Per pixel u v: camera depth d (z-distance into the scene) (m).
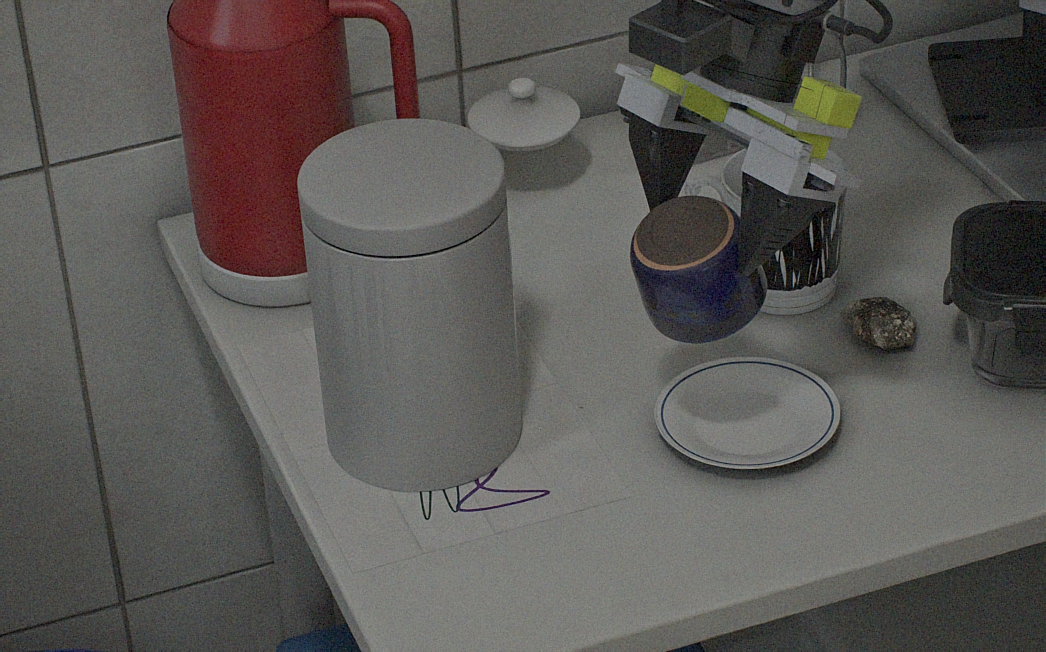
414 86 1.879
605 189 2.039
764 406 1.814
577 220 2.009
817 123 1.622
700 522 1.732
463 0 2.042
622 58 2.117
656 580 1.690
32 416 2.102
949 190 2.016
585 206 2.023
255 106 1.846
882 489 1.749
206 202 1.910
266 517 2.230
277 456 1.806
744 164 1.642
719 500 1.748
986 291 1.768
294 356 1.892
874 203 2.007
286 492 1.797
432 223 1.658
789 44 1.638
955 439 1.785
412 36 1.861
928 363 1.851
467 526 1.739
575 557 1.711
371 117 2.068
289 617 2.186
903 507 1.733
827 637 2.090
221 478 2.194
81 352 2.088
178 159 2.029
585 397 1.840
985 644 2.070
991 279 1.784
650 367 1.863
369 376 1.722
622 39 2.108
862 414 1.811
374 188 1.682
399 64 1.867
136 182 2.027
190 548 2.220
